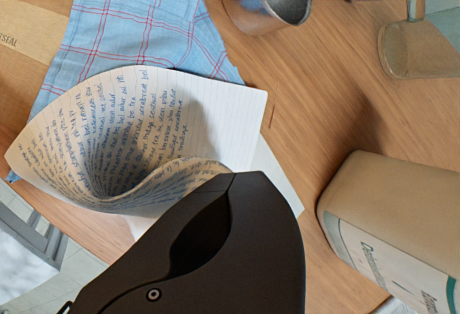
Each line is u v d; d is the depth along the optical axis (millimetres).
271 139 81
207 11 114
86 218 151
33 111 150
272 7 76
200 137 100
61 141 111
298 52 66
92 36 147
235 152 93
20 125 175
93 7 150
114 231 139
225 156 96
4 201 1170
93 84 123
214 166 76
